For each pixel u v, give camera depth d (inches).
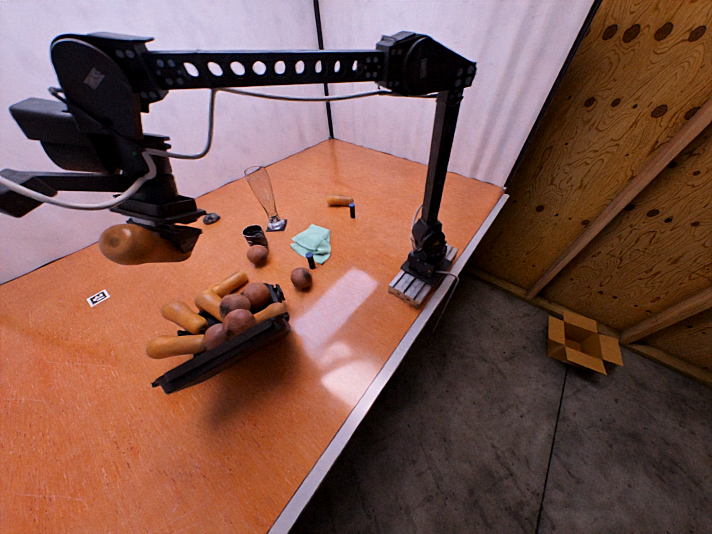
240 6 38.63
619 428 49.64
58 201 8.83
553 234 57.49
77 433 20.75
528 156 50.77
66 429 20.96
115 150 11.51
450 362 59.38
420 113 48.46
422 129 50.45
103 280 32.61
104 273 33.49
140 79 9.82
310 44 50.61
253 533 16.61
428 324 66.57
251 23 40.87
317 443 19.99
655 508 41.74
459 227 39.13
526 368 58.11
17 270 32.97
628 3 32.80
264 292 24.77
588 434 49.03
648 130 38.65
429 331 65.14
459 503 42.55
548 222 56.49
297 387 22.98
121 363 24.83
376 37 44.77
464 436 49.14
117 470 19.02
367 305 29.17
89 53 8.63
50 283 32.41
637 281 52.88
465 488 43.85
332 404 21.94
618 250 51.43
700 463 45.69
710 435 48.60
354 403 21.96
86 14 28.10
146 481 18.55
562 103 42.72
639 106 37.70
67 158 10.83
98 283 32.27
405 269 30.64
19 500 17.94
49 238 33.93
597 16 34.94
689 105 34.88
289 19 45.14
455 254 33.13
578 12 29.38
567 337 62.46
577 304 64.96
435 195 21.63
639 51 34.62
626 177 43.62
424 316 28.14
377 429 50.20
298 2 45.06
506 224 63.11
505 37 34.59
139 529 16.83
